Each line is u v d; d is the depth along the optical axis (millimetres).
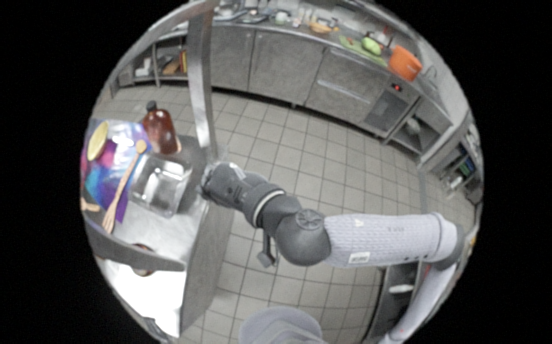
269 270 1293
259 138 1729
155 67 1494
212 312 1072
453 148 1448
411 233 200
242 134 1717
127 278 351
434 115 1305
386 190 1753
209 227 619
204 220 537
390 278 1225
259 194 251
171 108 1719
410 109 1435
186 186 523
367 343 885
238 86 1712
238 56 1392
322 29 1157
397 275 1242
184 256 443
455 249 180
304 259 206
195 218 492
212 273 848
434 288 192
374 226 209
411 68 1047
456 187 2132
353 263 208
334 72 1377
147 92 1780
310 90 1643
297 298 1232
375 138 2018
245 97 1918
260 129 1771
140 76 1645
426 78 1417
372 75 1279
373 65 1173
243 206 268
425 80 1469
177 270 370
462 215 1936
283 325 858
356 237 203
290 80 1558
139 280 368
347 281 1336
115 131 540
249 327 942
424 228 200
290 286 1265
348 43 1176
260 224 252
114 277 321
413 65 1005
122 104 1651
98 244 91
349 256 203
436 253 189
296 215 219
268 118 1842
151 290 368
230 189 282
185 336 887
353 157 1832
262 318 989
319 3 1133
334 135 1902
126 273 358
